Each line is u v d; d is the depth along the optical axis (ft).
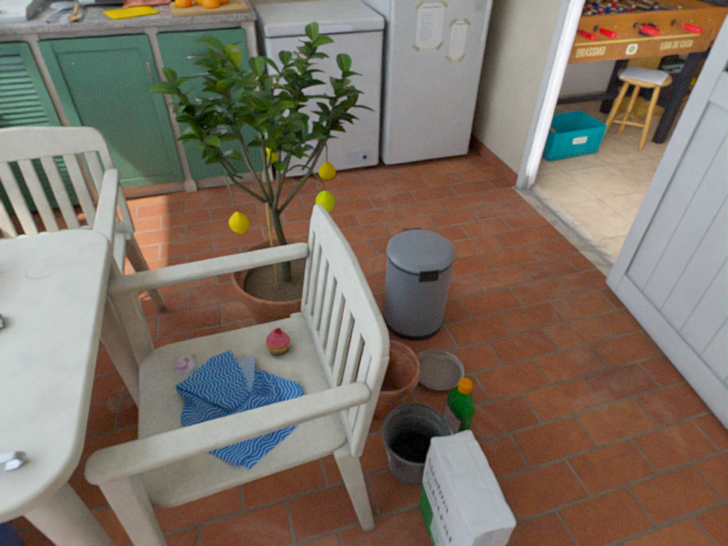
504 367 5.841
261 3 8.939
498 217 8.376
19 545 4.121
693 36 9.125
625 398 5.528
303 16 7.776
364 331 3.015
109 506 4.525
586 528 4.421
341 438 3.544
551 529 4.411
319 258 3.982
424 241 5.654
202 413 3.608
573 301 6.753
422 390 5.568
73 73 7.105
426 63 8.433
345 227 8.071
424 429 4.898
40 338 2.916
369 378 2.993
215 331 6.232
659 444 5.081
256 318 5.602
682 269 5.640
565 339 6.203
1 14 6.562
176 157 8.322
